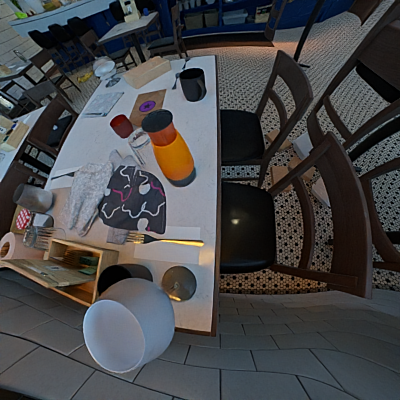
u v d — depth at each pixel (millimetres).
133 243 357
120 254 352
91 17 2267
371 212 387
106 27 2400
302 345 269
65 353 208
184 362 243
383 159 987
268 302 628
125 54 1619
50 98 2076
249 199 641
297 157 1093
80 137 552
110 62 615
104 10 2183
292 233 962
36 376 174
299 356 235
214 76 542
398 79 348
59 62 2984
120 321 150
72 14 2110
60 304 387
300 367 209
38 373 177
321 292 686
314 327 340
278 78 1548
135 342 136
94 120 575
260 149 720
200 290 297
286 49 1833
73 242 352
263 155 717
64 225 413
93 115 589
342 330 306
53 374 175
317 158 372
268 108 1381
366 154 1034
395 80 352
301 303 567
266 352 265
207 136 431
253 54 1847
